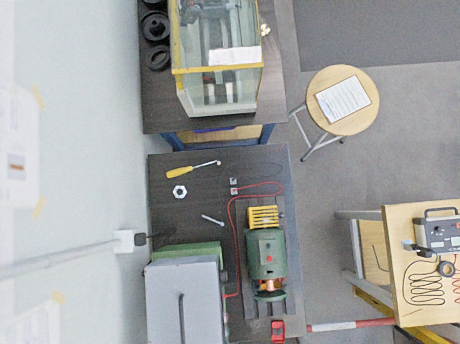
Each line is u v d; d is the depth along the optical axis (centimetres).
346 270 192.9
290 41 212.4
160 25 124.2
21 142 53.8
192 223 124.3
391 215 123.4
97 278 78.3
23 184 53.4
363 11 214.4
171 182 126.2
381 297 140.2
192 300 85.8
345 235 197.2
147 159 134.7
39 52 61.3
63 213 65.4
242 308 120.5
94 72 86.8
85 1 84.4
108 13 101.2
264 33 126.6
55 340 58.6
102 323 78.8
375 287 150.5
